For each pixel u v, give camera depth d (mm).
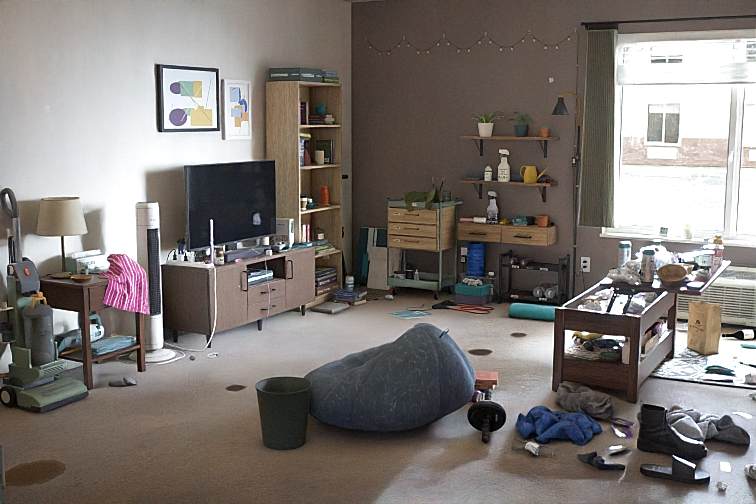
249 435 4067
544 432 4033
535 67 6862
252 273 5989
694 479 3515
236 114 6288
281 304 6182
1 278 4683
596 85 6578
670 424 3850
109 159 5296
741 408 4449
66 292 4713
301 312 6659
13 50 4640
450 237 7210
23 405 4385
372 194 7718
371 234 7701
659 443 3843
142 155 5535
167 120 5675
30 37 4729
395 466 3709
